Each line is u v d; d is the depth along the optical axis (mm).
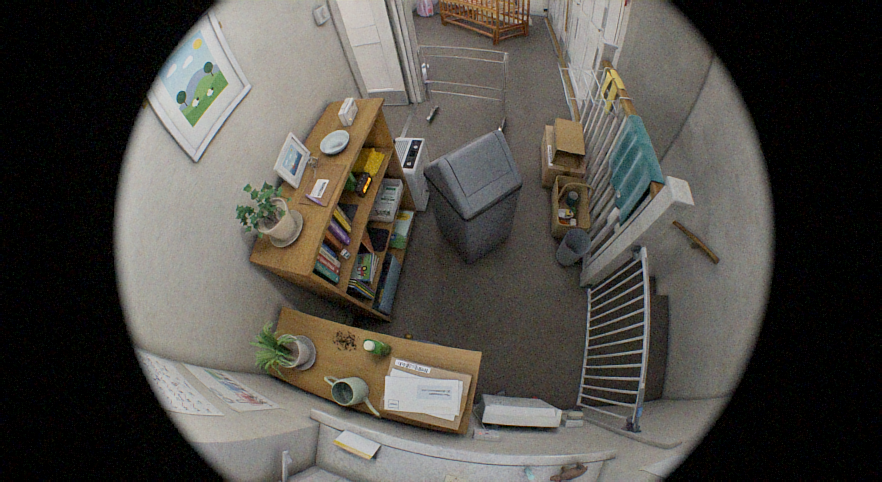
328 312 1425
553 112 2400
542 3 3429
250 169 778
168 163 429
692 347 1227
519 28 3063
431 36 3375
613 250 1225
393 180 1606
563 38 2800
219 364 645
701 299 1267
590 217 1702
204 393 391
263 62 677
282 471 359
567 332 1559
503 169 1233
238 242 768
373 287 1391
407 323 1685
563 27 2716
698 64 954
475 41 3189
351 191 1272
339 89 1207
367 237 1445
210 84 486
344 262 1114
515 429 924
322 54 987
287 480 374
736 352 714
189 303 548
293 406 652
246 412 440
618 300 1783
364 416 802
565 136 1732
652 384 1446
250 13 492
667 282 1779
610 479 383
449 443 681
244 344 790
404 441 571
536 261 1783
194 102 452
